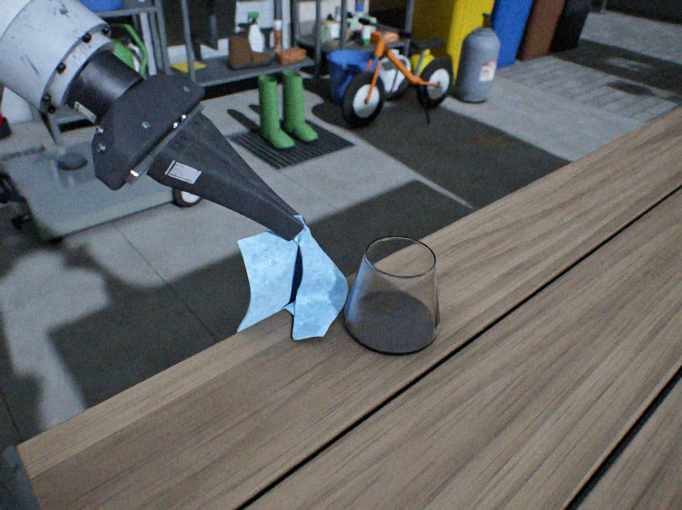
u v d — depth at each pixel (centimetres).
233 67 294.3
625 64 413.3
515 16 366.4
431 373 43.0
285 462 35.8
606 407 41.0
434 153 259.0
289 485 34.5
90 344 144.8
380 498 34.1
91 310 156.0
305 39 344.7
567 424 39.5
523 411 40.3
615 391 42.3
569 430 39.0
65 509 32.5
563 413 40.3
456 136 277.9
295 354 44.0
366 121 280.6
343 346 45.0
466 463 36.4
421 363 43.8
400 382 42.1
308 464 35.8
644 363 45.0
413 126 286.7
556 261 56.9
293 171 236.1
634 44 471.1
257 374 42.1
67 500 33.0
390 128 282.9
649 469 36.7
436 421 39.2
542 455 37.2
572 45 446.3
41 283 165.0
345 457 36.4
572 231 62.1
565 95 342.9
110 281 167.3
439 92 305.8
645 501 34.7
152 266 174.7
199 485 34.2
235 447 36.6
